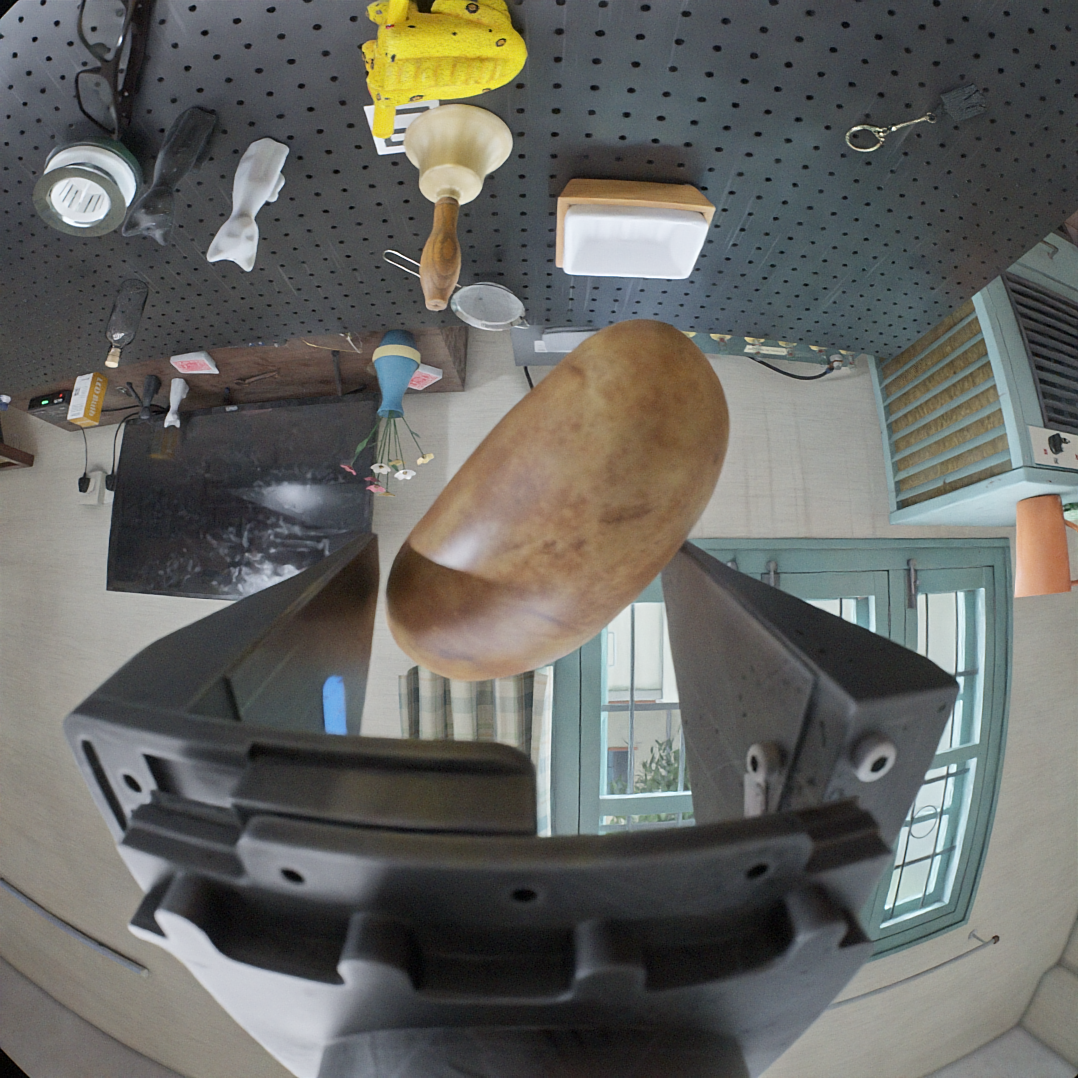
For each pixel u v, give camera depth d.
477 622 0.107
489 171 0.365
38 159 0.213
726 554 1.193
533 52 0.253
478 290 0.559
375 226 0.436
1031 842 1.046
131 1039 0.916
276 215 0.395
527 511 0.099
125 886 1.048
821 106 0.269
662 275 0.452
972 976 0.971
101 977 0.968
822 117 0.280
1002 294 0.723
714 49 0.240
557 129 0.328
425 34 0.197
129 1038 0.916
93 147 0.214
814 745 0.064
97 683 1.143
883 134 0.274
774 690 0.074
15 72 0.117
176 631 0.069
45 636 1.160
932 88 0.215
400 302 0.577
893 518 1.117
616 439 0.093
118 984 0.970
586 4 0.211
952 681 0.058
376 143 0.329
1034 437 0.681
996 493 0.760
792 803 0.068
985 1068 0.747
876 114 0.260
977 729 1.131
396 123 0.311
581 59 0.259
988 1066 0.748
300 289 0.529
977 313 0.744
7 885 0.980
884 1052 0.939
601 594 0.103
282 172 0.342
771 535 1.194
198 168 0.276
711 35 0.226
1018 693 1.124
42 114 0.172
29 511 1.217
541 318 0.627
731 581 0.097
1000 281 0.728
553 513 0.097
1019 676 1.131
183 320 0.545
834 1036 0.972
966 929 1.011
